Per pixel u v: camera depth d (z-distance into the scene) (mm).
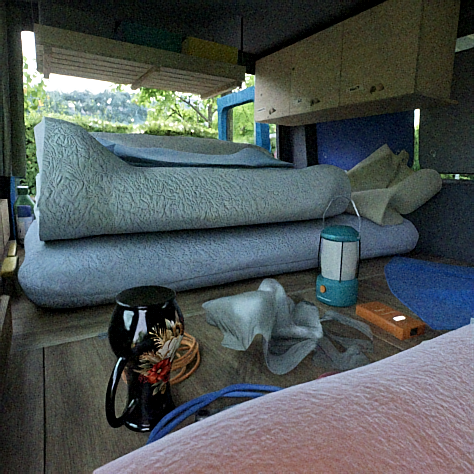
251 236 1004
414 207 1347
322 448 125
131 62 1226
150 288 463
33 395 495
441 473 126
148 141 1324
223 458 119
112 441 417
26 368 559
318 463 120
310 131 2033
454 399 160
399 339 693
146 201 806
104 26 1180
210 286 974
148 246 852
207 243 926
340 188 1172
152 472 115
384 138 1649
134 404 428
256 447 124
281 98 1735
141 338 398
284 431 131
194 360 599
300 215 1078
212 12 1414
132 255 816
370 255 1270
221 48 1413
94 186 740
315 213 1111
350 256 835
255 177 1034
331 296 847
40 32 1064
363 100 1300
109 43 1168
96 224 773
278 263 1027
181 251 879
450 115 1366
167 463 118
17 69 1179
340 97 1398
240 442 125
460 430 145
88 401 486
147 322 404
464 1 1181
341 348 653
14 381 525
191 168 962
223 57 1424
